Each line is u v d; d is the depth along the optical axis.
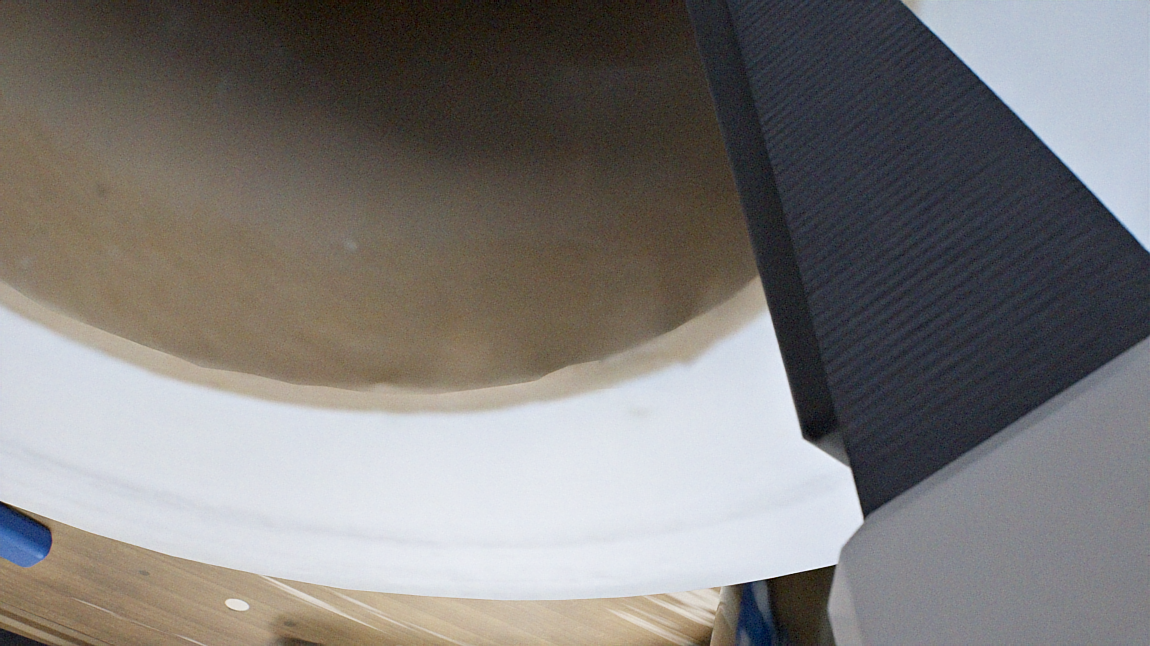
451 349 0.122
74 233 0.117
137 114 0.125
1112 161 0.093
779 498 0.131
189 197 0.126
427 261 0.128
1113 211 0.097
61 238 0.116
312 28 0.142
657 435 0.123
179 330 0.119
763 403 0.118
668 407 0.120
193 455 0.130
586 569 0.145
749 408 0.119
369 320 0.125
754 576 0.145
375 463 0.130
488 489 0.133
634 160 0.127
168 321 0.119
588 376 0.117
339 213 0.131
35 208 0.114
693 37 0.132
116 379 0.120
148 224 0.122
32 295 0.112
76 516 0.143
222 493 0.136
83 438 0.129
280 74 0.137
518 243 0.128
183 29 0.132
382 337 0.124
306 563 0.148
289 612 0.389
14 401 0.124
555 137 0.134
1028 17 0.083
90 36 0.124
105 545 0.363
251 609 0.389
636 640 0.390
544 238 0.127
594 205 0.126
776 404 0.118
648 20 0.138
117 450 0.130
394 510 0.137
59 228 0.116
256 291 0.124
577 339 0.118
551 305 0.122
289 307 0.124
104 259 0.118
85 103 0.121
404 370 0.122
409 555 0.145
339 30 0.143
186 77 0.131
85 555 0.369
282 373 0.121
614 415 0.121
